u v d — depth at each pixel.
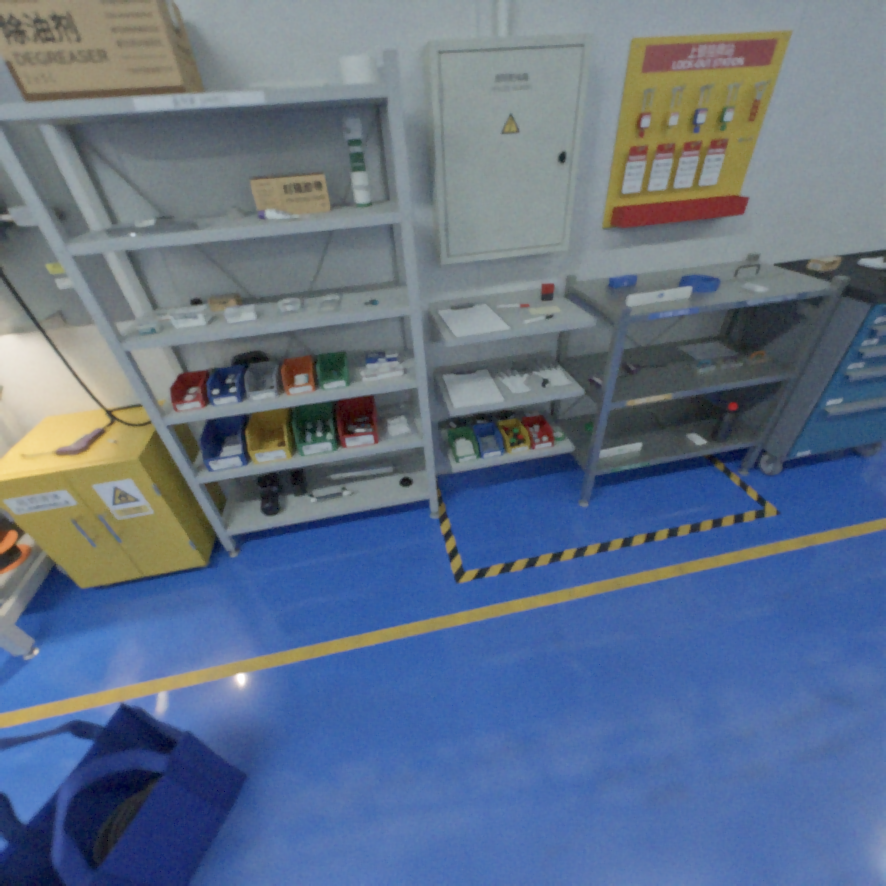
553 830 1.103
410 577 1.759
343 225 1.220
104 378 1.660
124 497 1.516
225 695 1.424
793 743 1.223
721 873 1.023
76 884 0.770
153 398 1.422
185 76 1.043
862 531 1.810
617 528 1.904
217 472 1.648
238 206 1.418
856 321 1.571
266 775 1.237
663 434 2.085
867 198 1.858
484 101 1.279
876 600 1.558
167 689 1.450
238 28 1.176
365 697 1.393
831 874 1.011
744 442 1.997
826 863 1.026
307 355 1.770
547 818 1.123
